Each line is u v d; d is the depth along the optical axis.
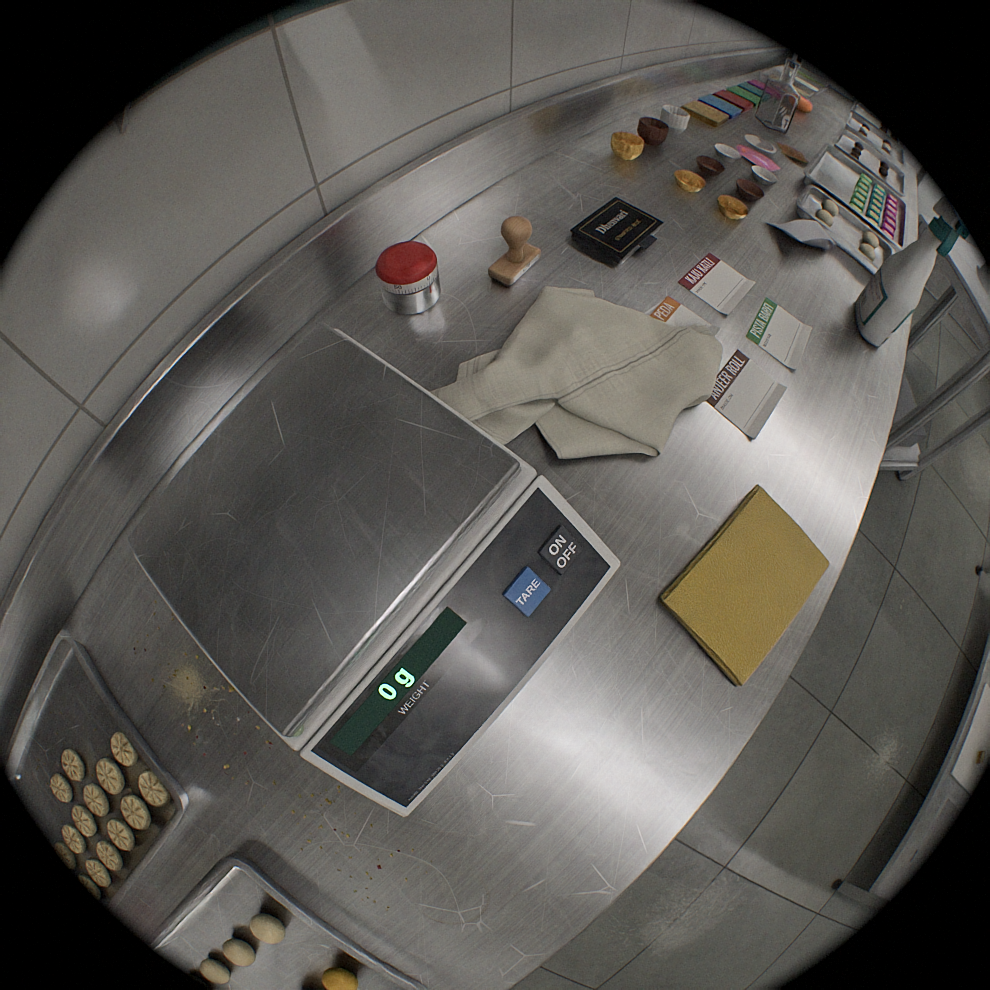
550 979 0.925
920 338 1.138
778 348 0.490
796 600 0.394
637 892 1.020
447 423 0.343
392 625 0.322
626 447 0.436
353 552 0.316
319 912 0.322
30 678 0.358
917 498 1.352
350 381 0.354
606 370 0.439
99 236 0.230
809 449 0.454
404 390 0.351
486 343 0.484
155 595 0.408
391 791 0.321
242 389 0.473
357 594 0.309
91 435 0.345
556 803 0.361
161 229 0.279
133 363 0.346
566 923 0.323
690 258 0.530
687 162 0.606
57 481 0.329
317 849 0.344
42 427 0.283
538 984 0.919
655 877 1.033
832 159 0.674
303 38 0.224
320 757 0.301
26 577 0.314
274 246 0.401
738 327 0.498
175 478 0.332
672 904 1.000
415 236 0.535
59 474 0.328
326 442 0.339
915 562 1.282
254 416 0.346
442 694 0.333
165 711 0.375
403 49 0.303
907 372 1.523
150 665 0.388
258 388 0.354
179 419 0.420
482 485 0.330
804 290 0.525
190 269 0.336
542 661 0.362
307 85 0.274
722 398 0.468
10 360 0.216
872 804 1.041
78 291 0.245
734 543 0.409
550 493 0.357
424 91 0.373
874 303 0.457
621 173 0.584
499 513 0.345
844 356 0.494
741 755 1.133
